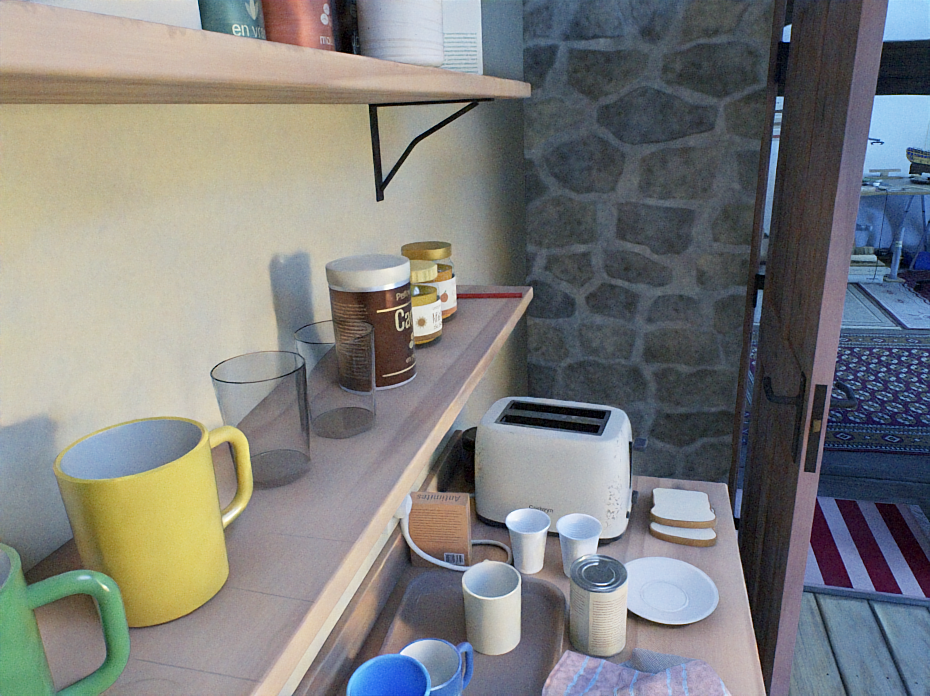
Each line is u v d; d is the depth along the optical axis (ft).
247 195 2.154
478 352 2.607
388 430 1.995
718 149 6.256
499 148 5.620
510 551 3.700
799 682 6.318
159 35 0.819
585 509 3.689
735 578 3.450
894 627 6.921
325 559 1.425
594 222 6.764
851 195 3.702
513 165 6.212
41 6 0.665
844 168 3.670
